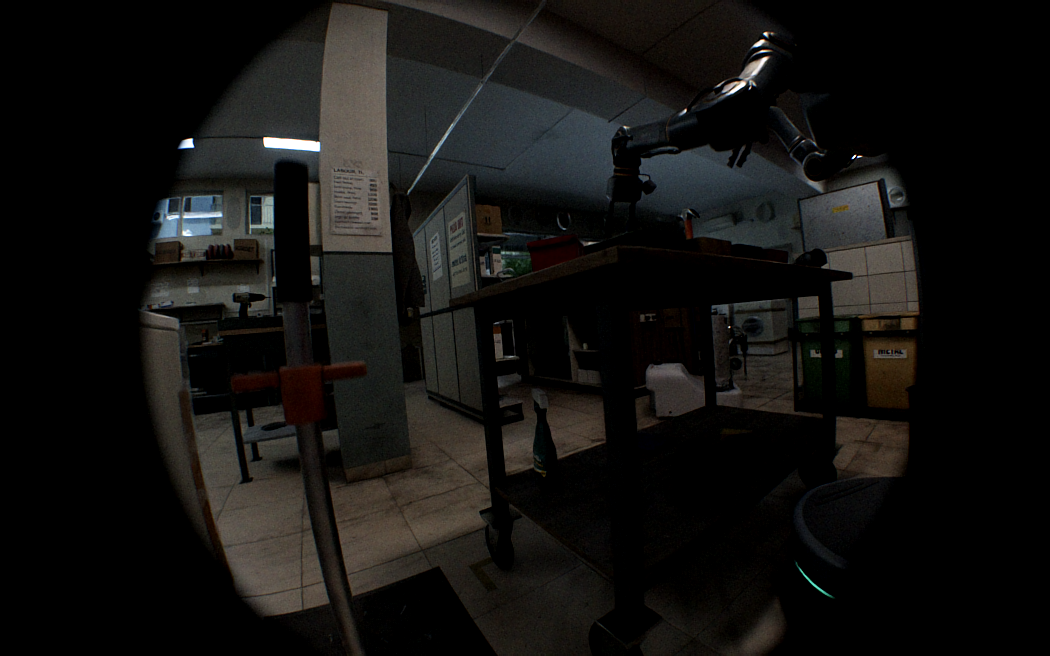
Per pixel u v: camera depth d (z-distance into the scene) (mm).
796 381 2275
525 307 787
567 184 6346
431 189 6016
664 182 6541
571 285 643
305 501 1560
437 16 2029
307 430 297
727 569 925
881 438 1586
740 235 7976
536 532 1243
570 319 3703
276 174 289
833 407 1194
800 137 1010
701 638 701
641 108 3324
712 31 2740
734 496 804
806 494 823
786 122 1037
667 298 642
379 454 1861
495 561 1062
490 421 1001
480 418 2748
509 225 6972
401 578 1015
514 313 832
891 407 1795
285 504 1523
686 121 558
